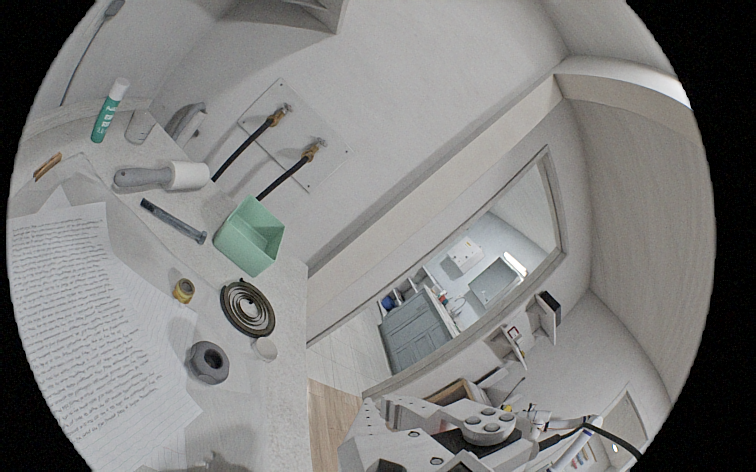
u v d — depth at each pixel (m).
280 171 0.665
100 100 0.158
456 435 0.064
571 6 0.243
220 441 0.141
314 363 1.652
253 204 0.479
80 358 0.060
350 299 1.113
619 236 0.938
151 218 0.255
